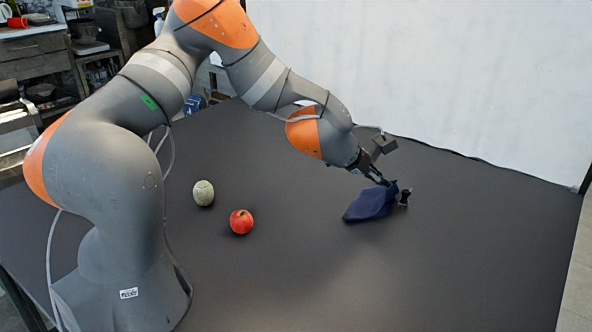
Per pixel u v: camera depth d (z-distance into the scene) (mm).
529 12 1189
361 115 1701
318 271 979
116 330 782
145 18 4141
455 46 1352
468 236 1097
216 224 1131
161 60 760
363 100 1664
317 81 1776
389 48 1512
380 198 1160
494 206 1218
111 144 642
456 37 1339
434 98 1481
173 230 1107
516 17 1218
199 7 811
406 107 1562
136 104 738
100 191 626
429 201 1237
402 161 1451
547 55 1203
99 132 653
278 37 1812
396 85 1546
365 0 1483
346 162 1038
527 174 1509
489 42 1287
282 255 1026
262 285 939
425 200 1242
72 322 750
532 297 915
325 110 955
